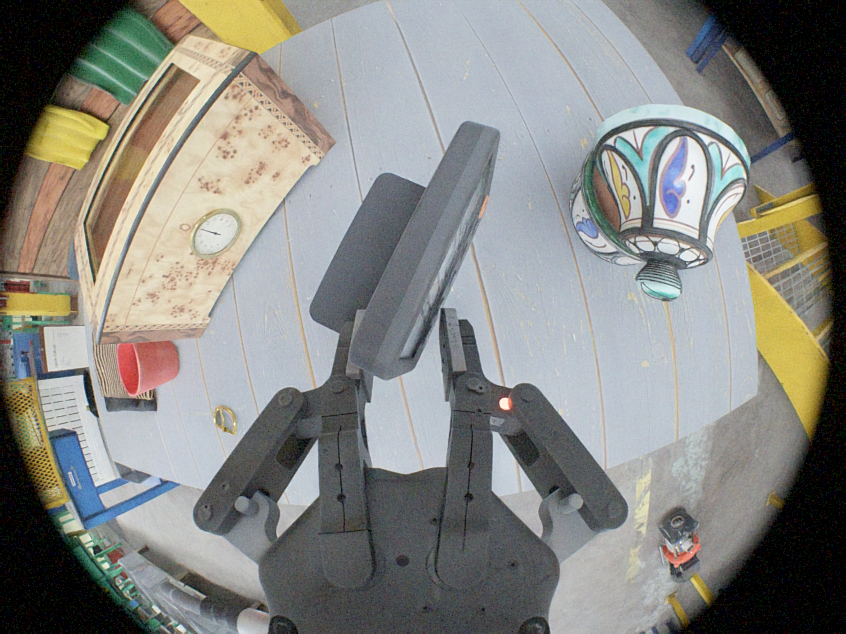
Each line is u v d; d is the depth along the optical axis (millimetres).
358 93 357
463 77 327
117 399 470
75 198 763
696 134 98
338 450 74
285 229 372
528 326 308
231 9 423
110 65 350
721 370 248
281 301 370
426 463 327
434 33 336
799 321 303
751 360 233
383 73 351
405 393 334
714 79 726
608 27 276
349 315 162
